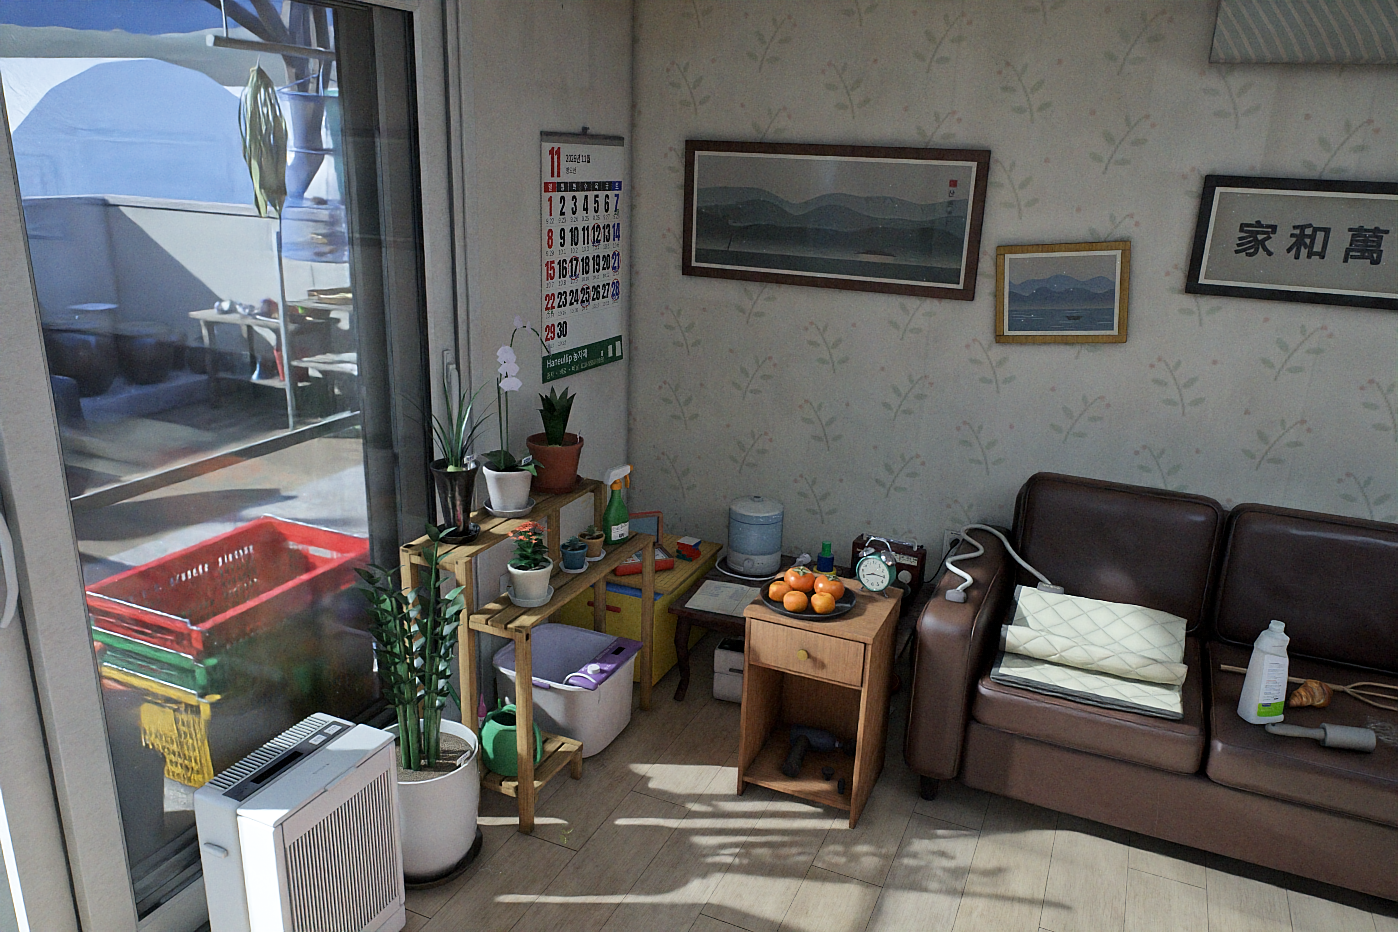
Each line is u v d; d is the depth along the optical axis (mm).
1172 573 2809
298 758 2015
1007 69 2914
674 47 3292
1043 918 2370
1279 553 2702
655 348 3611
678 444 3676
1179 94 2759
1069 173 2920
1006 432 3189
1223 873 2544
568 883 2425
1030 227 3001
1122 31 2774
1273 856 2404
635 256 3547
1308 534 2677
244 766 1979
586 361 3369
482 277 2791
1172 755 2398
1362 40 2425
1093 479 2926
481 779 2643
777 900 2396
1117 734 2438
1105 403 3047
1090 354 3027
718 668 3205
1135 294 2935
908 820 2701
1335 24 2420
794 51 3142
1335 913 2421
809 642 2554
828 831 2647
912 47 3001
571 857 2513
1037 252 2987
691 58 3279
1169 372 2953
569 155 3084
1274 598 2716
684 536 3770
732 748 2995
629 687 3020
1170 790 2463
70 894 1987
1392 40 2403
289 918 1904
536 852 2526
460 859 2429
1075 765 2544
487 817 2650
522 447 3109
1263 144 2711
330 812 1964
